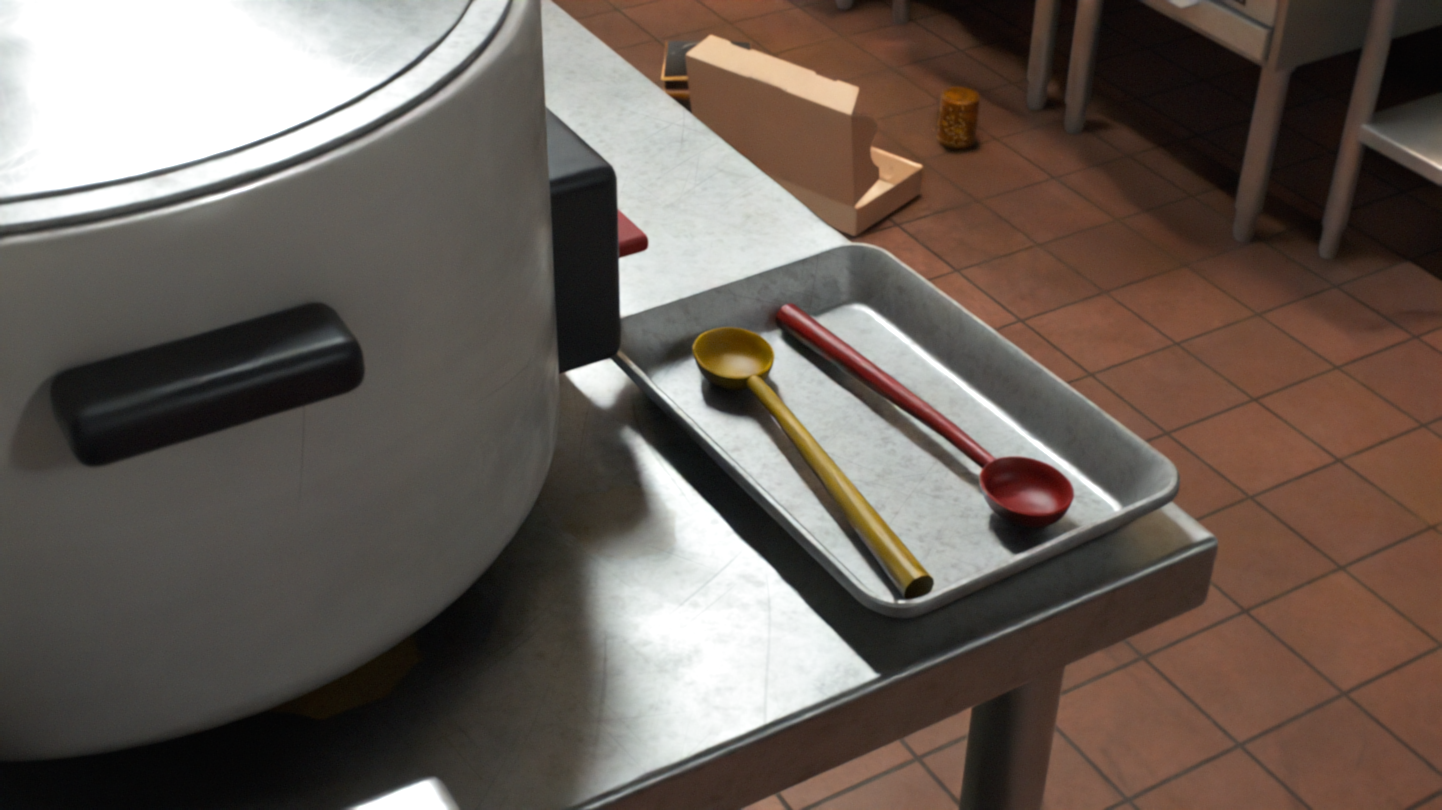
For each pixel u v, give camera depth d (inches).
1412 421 94.30
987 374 34.28
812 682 28.21
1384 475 90.58
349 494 24.80
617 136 42.76
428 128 23.43
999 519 31.42
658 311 34.94
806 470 32.47
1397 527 87.30
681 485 32.14
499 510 27.98
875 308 36.65
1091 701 77.63
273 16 24.22
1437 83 126.66
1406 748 75.62
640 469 32.50
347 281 23.15
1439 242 109.07
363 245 23.11
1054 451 32.92
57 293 21.02
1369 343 100.15
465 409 26.17
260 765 26.69
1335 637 81.02
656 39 130.91
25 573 23.09
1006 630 29.31
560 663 28.49
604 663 28.50
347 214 22.68
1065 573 30.36
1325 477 90.39
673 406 32.31
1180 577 31.07
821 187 108.34
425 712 27.59
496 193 25.37
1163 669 79.26
